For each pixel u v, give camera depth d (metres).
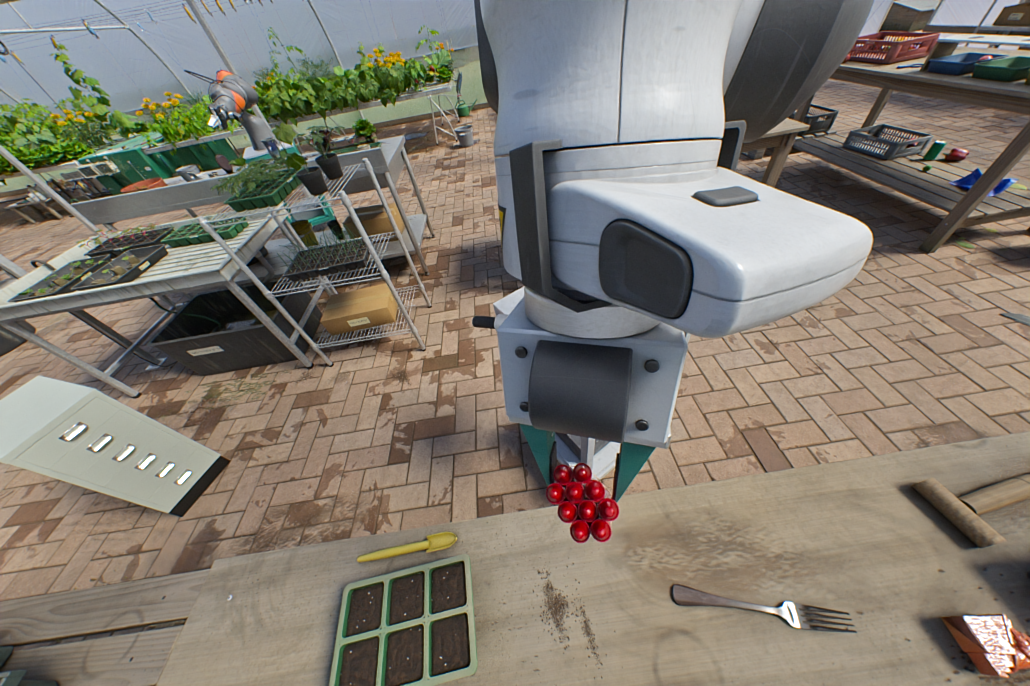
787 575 0.441
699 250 0.073
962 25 4.163
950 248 2.057
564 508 0.198
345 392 1.894
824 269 0.077
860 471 0.515
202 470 1.546
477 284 2.468
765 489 0.515
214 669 0.452
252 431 1.792
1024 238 2.031
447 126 6.180
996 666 0.347
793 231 0.079
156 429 1.370
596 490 0.198
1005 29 3.538
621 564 0.473
